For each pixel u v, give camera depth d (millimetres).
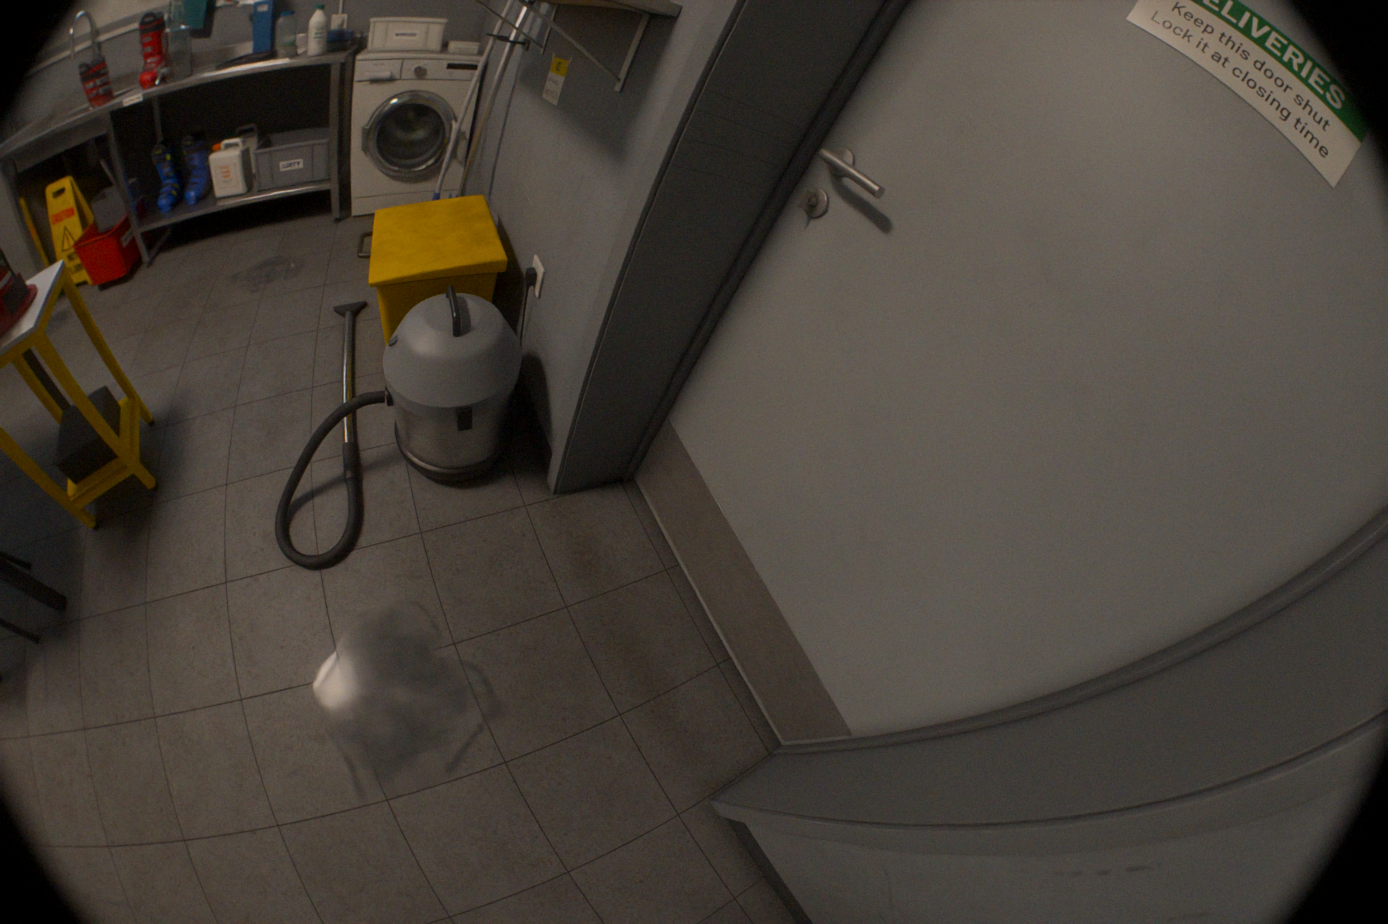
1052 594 418
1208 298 198
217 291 994
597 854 676
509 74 1030
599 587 1083
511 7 867
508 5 853
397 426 975
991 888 266
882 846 405
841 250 596
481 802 662
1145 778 166
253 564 697
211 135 883
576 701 889
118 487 520
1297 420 127
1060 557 407
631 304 725
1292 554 133
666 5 382
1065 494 396
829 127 527
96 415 358
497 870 575
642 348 845
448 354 779
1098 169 257
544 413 1138
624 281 671
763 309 761
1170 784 136
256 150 955
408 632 817
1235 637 178
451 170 1649
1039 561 434
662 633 1072
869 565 683
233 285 1045
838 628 763
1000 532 481
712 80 410
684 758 889
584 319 820
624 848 704
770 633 934
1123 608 329
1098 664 355
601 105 615
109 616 375
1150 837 124
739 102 454
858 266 581
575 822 709
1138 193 229
